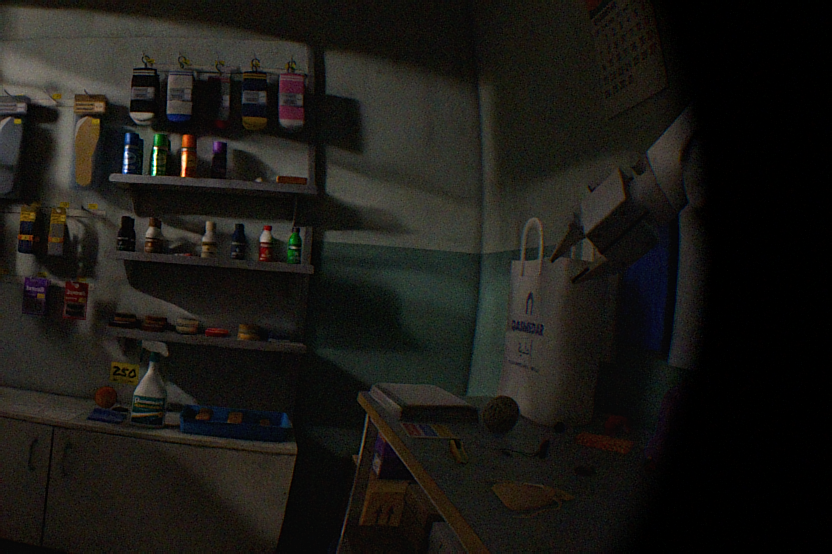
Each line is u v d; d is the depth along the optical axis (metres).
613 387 0.789
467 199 1.799
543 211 1.254
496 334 1.555
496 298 1.589
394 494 1.460
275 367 2.010
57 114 2.335
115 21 2.295
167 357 2.146
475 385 1.682
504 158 1.558
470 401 1.030
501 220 1.586
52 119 2.341
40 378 2.305
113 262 2.233
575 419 0.726
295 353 1.985
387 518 1.458
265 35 2.091
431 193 1.854
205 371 2.096
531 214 1.340
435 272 1.837
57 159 2.326
